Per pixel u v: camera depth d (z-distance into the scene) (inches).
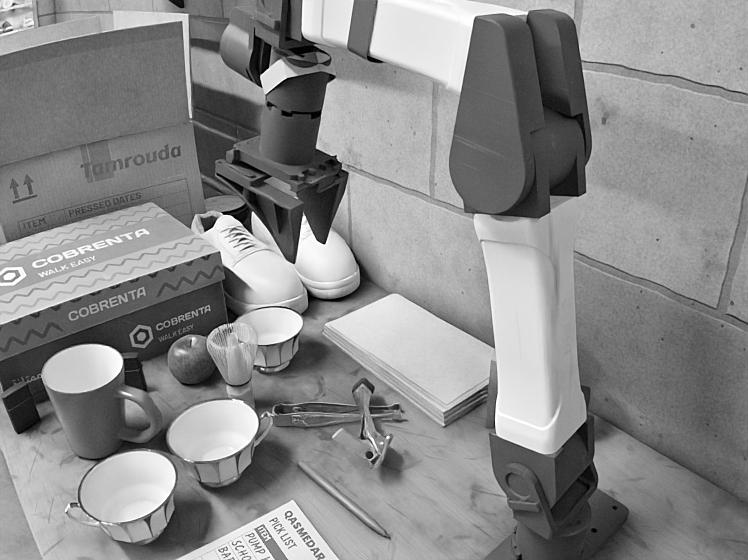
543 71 16.18
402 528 23.15
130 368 29.84
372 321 34.78
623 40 22.07
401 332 33.70
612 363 27.23
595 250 26.11
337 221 42.35
